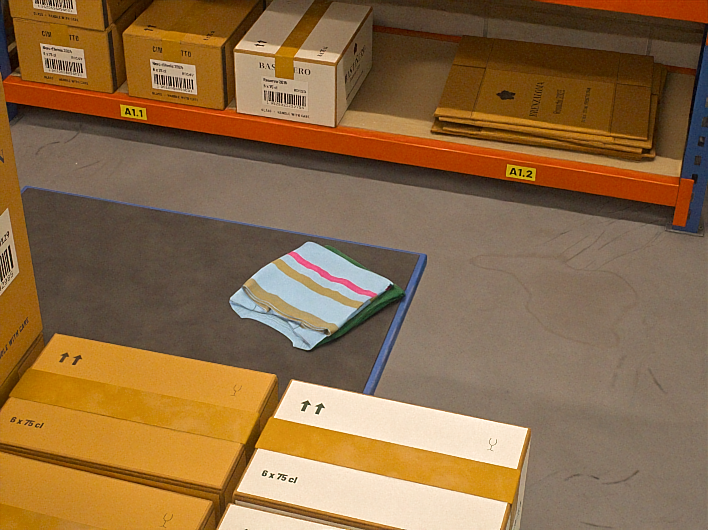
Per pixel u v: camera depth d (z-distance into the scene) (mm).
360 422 1377
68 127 3471
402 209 3171
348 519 1268
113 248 2061
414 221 3130
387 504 1283
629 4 2813
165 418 1378
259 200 3197
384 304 1941
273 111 3246
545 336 2785
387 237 3075
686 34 3485
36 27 3299
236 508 1276
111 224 2114
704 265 2999
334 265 1996
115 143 3407
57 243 2070
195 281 1993
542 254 3027
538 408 2601
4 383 1422
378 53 3553
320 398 1407
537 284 2933
